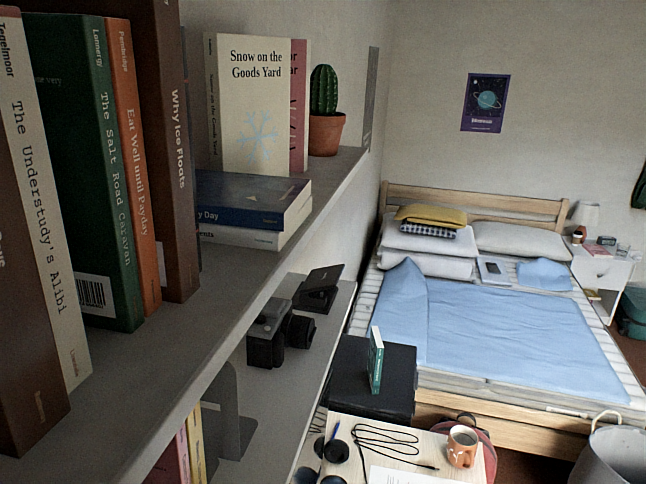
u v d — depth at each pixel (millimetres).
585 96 3175
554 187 3453
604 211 3434
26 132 205
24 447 216
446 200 3625
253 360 766
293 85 675
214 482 564
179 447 400
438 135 3507
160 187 312
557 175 3415
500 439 2021
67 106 253
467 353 2132
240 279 389
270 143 624
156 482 423
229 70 533
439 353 2122
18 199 194
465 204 3602
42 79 250
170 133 300
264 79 582
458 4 3143
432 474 1262
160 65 279
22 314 204
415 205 2954
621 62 3050
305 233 495
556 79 3177
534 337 2279
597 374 2029
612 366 2099
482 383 1974
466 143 3481
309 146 836
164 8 275
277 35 949
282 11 960
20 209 196
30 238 203
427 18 3220
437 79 3356
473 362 2071
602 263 3195
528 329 2344
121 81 268
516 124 3347
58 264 234
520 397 1964
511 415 1959
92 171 265
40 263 223
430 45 3281
